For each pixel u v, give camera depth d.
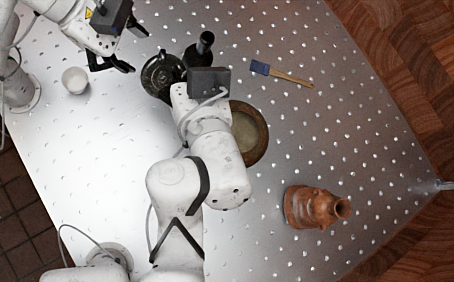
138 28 0.663
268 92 0.997
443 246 0.681
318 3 1.091
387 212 0.911
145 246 0.889
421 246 0.741
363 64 1.033
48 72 1.004
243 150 0.945
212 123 0.551
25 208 1.781
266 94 0.996
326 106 0.989
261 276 0.870
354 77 1.015
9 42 0.732
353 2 0.968
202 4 1.066
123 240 0.892
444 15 0.705
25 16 1.049
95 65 0.621
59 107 0.979
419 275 0.649
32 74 1.002
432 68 0.807
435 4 0.714
